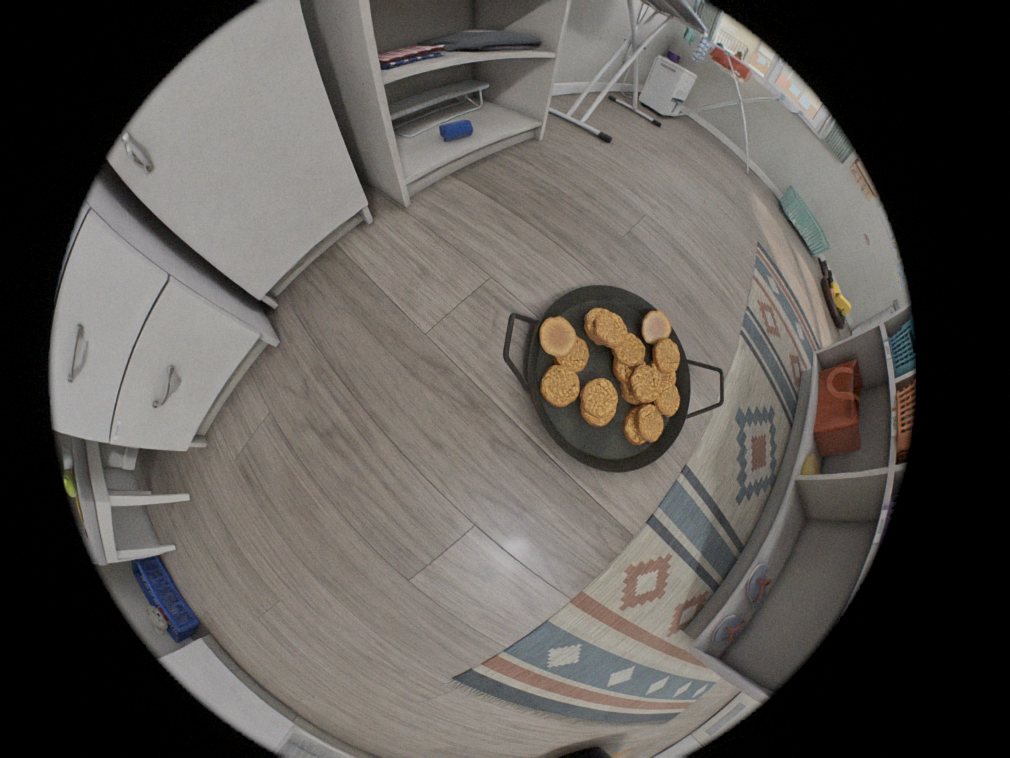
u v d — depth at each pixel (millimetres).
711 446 487
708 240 651
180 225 183
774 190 955
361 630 373
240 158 203
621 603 401
